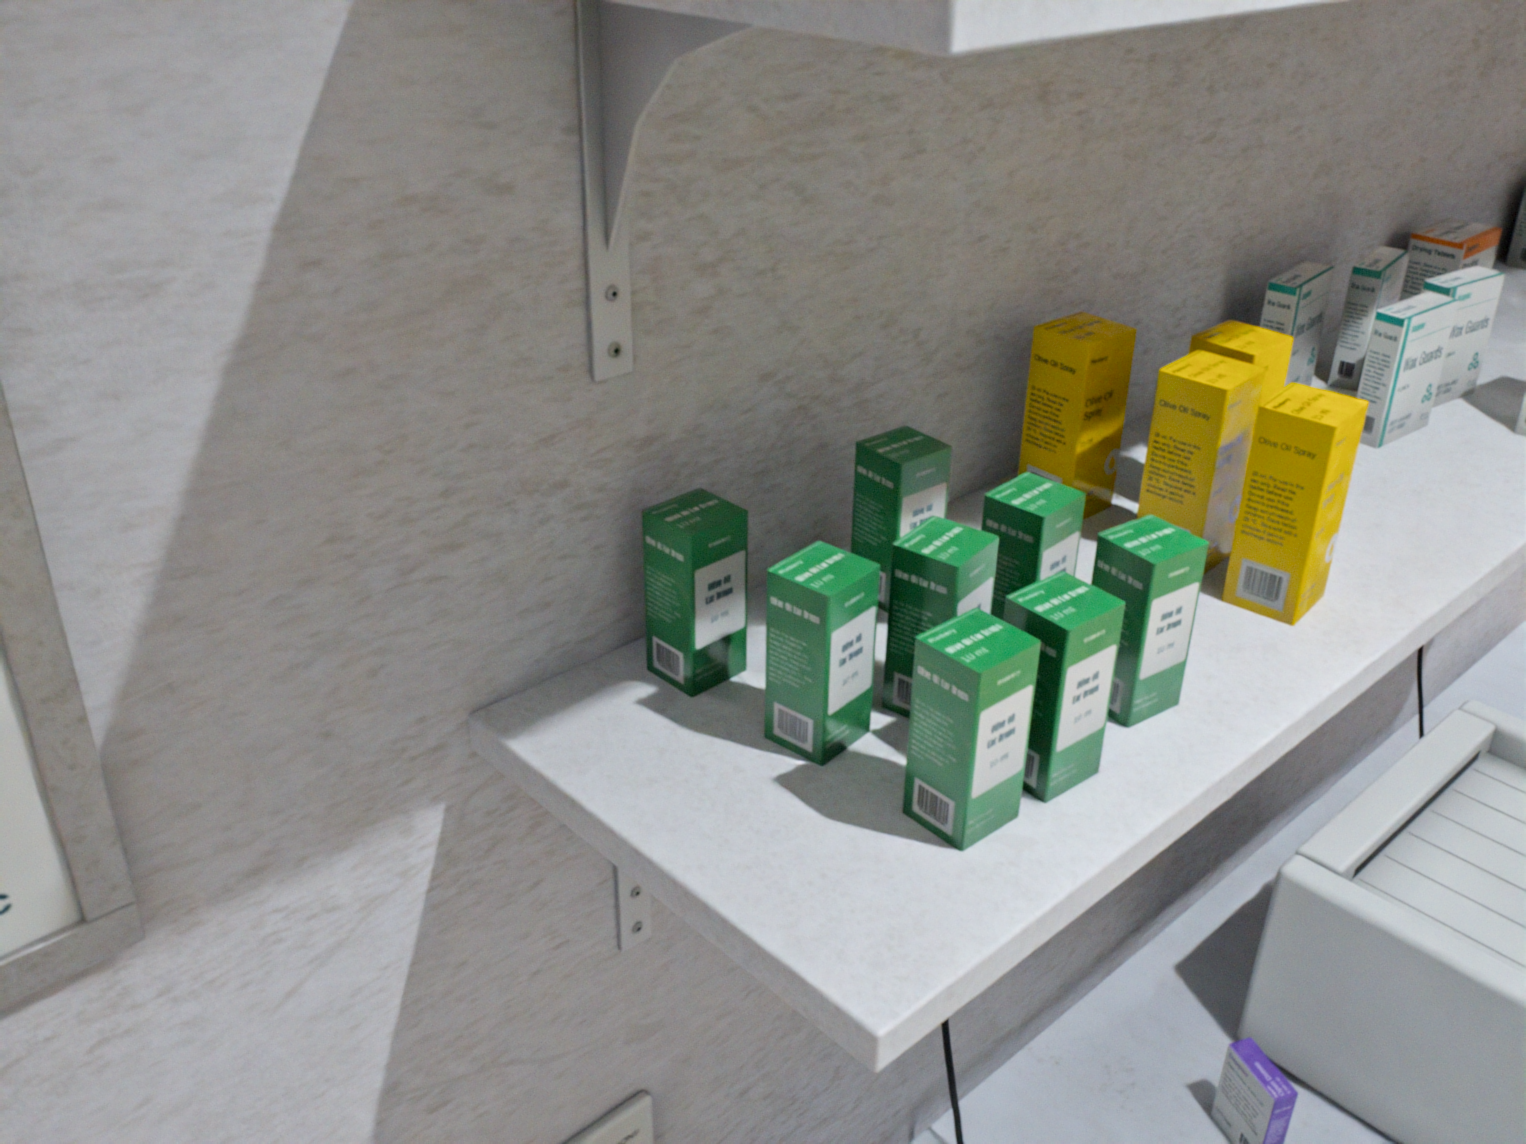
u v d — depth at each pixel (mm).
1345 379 1025
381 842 642
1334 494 708
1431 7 1060
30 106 433
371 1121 703
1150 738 639
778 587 594
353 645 592
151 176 466
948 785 561
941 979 506
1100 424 807
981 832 572
